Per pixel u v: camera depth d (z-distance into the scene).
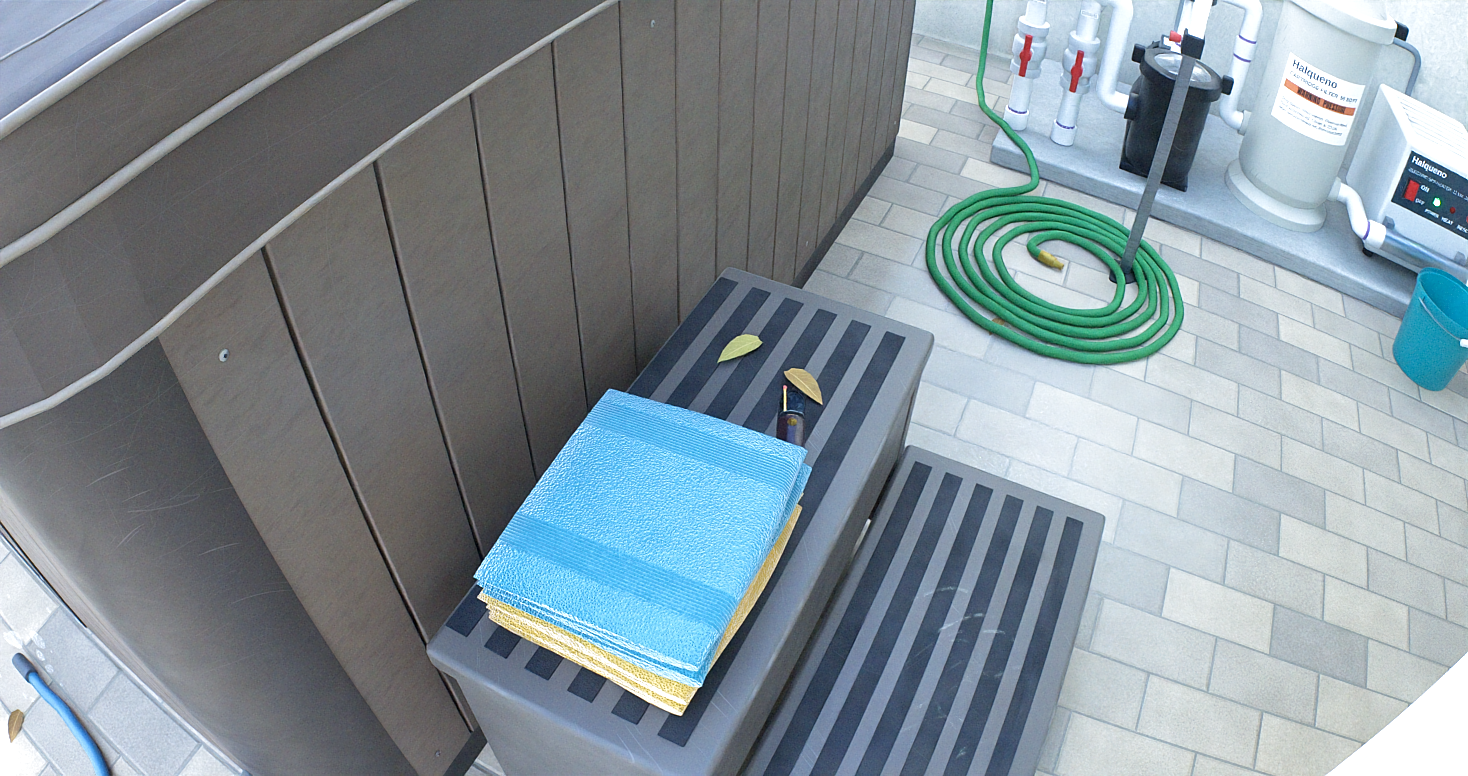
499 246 0.735
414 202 0.615
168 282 0.403
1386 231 1.649
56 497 0.440
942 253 1.775
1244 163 1.884
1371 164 1.793
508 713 0.784
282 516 0.586
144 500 0.472
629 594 0.663
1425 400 1.500
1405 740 0.374
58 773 0.931
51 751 0.953
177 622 0.548
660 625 0.646
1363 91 1.570
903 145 2.083
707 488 0.734
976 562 1.028
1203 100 1.714
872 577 1.012
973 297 1.656
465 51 0.561
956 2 2.471
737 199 1.201
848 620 0.972
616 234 0.921
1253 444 1.414
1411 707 0.403
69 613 1.121
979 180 1.983
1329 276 1.748
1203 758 1.009
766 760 0.856
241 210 0.436
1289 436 1.427
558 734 0.705
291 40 0.425
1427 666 1.061
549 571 0.675
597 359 0.979
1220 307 1.687
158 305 0.401
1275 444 1.413
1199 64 1.791
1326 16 1.474
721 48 0.991
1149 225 1.890
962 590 1.000
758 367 0.978
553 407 0.922
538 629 0.705
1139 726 1.054
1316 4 1.481
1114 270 1.730
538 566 0.678
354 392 0.623
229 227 0.432
